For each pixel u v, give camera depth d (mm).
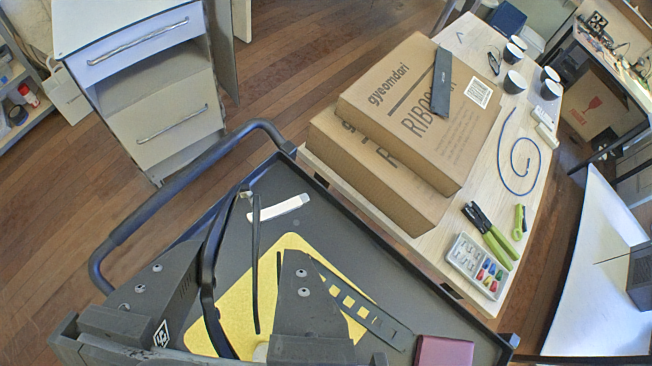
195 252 157
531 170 758
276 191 533
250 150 1454
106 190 1212
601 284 1211
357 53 1947
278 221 509
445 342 438
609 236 1388
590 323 1090
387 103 541
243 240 483
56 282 965
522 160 767
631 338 1077
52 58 1300
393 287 490
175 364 75
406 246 602
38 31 1150
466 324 477
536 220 1596
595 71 1745
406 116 535
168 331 115
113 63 632
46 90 1117
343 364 94
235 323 417
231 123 1506
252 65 1724
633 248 1353
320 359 94
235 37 1825
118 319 94
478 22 1128
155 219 1208
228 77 1139
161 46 706
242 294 440
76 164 1230
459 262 582
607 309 1143
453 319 479
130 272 1080
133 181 1262
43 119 1294
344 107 543
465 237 604
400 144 517
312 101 1668
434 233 607
